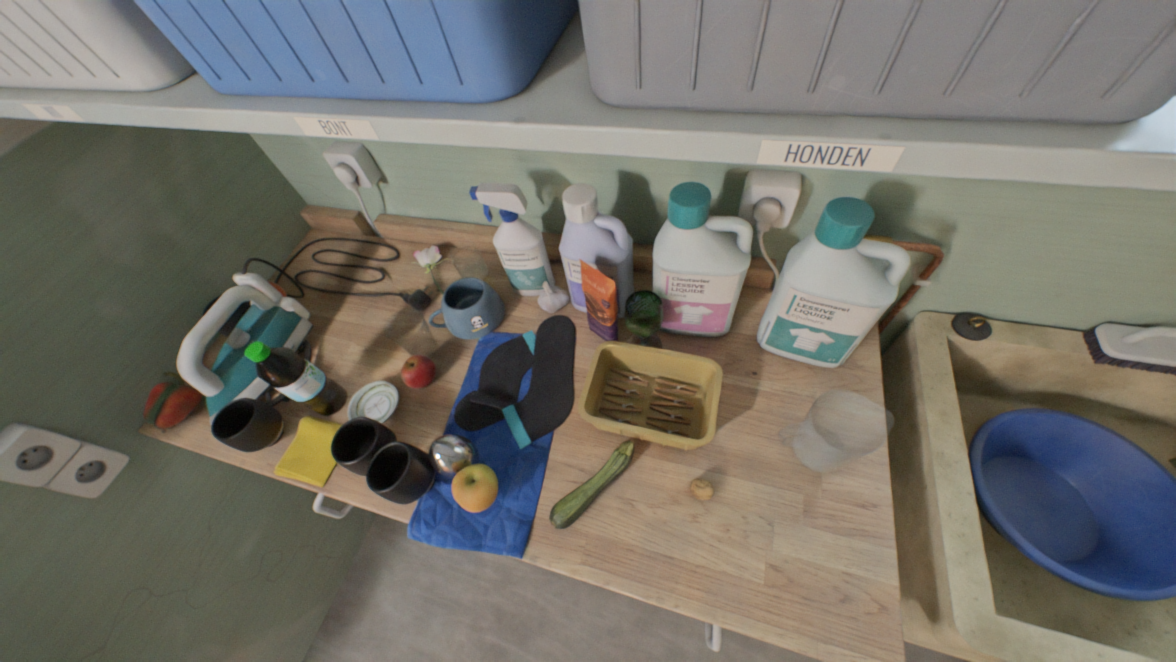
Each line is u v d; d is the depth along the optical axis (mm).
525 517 650
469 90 360
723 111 318
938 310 810
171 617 965
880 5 241
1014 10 227
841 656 522
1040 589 703
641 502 648
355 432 713
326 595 1416
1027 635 541
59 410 732
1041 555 643
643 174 742
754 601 563
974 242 675
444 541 651
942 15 237
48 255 687
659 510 639
